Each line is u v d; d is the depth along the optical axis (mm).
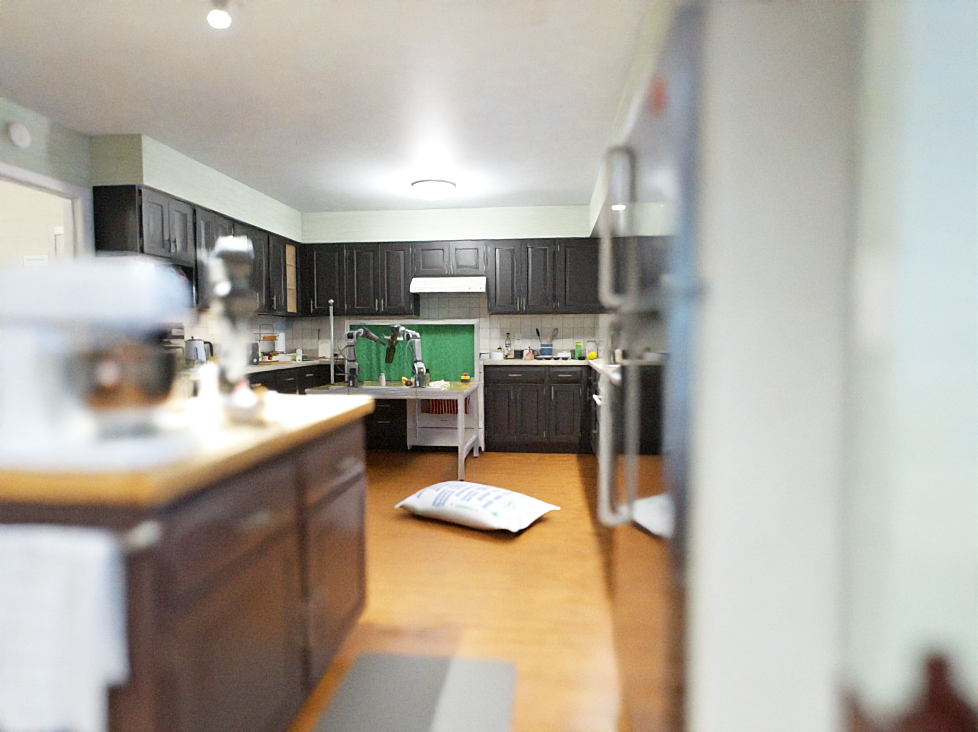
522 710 1802
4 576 1010
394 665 2017
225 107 3281
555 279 5872
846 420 1050
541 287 5874
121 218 3753
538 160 4290
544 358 6056
